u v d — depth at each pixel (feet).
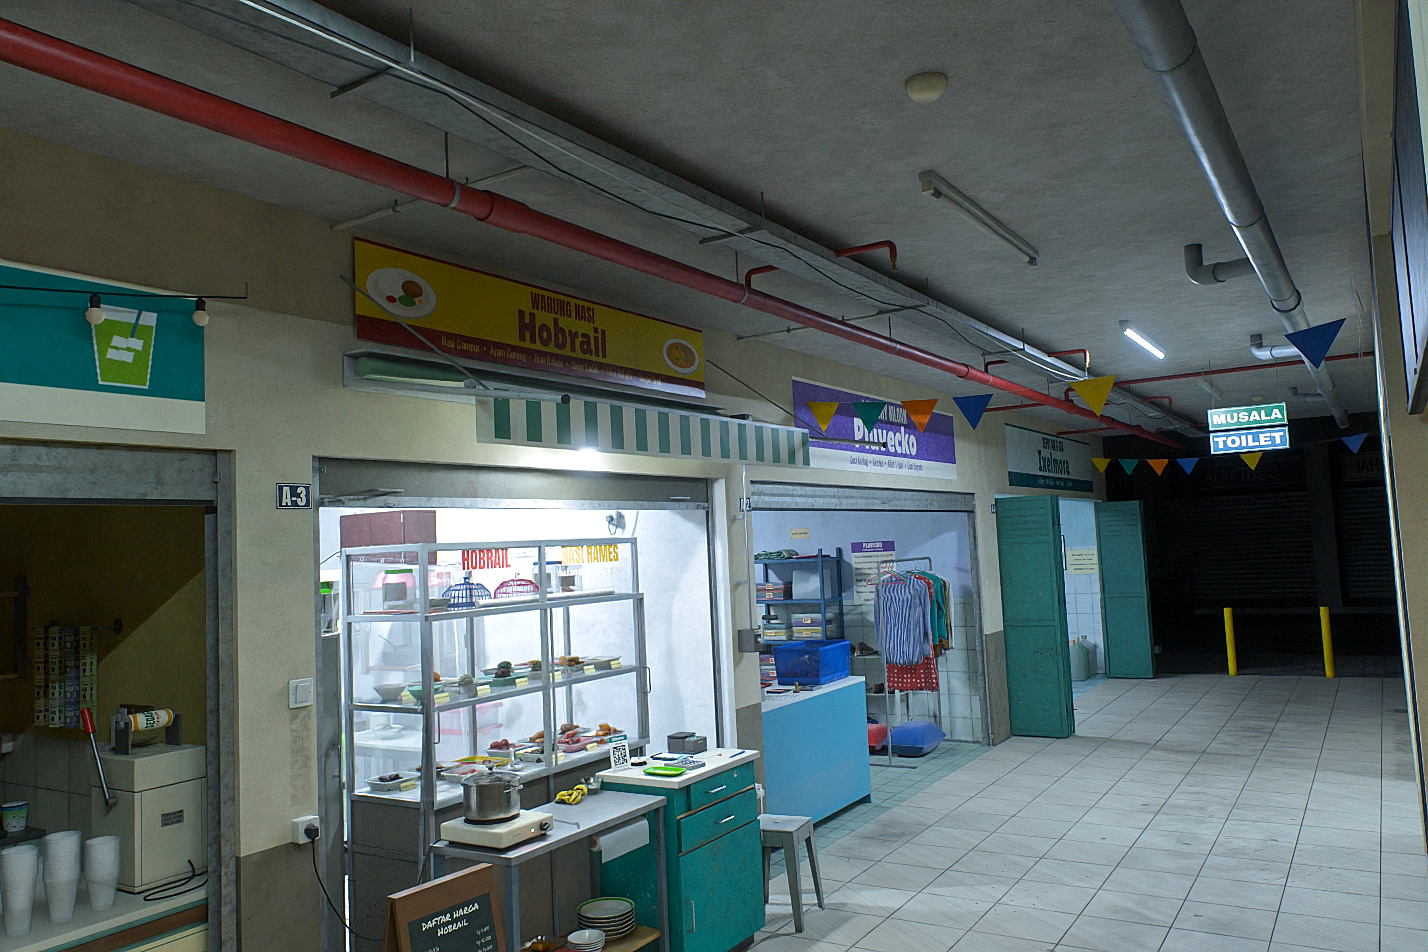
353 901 13.565
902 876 18.424
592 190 10.095
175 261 10.192
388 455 12.192
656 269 11.971
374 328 12.106
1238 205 10.118
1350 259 15.834
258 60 8.015
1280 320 20.384
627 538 16.692
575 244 10.797
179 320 10.164
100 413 9.461
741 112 9.405
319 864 11.206
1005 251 14.452
